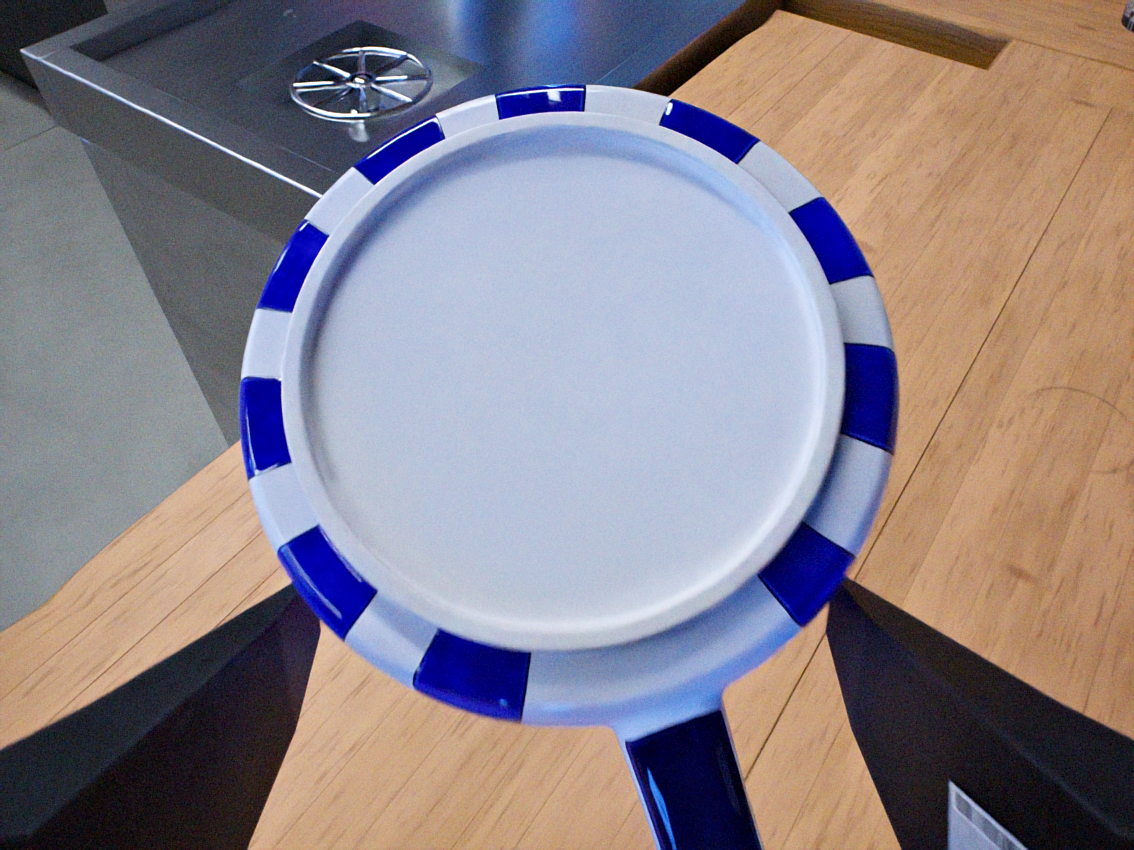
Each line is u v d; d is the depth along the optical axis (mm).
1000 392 448
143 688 91
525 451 104
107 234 1925
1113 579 375
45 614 357
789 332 105
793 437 102
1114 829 68
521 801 310
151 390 1613
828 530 100
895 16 761
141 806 82
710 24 694
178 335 866
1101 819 70
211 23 725
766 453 102
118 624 354
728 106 638
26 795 73
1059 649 353
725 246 109
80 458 1504
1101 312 491
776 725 330
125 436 1539
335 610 102
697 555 100
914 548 384
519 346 107
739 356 105
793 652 350
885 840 303
